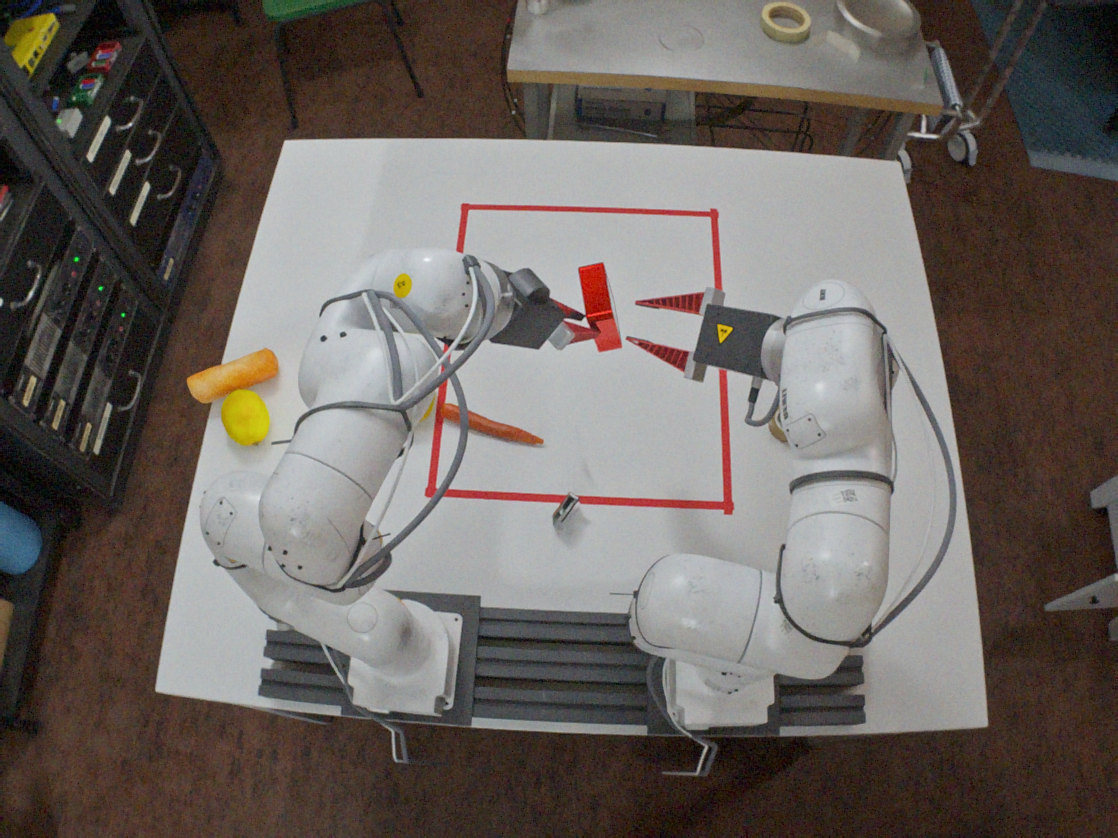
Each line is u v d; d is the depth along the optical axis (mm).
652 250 1404
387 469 624
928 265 2406
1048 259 2424
